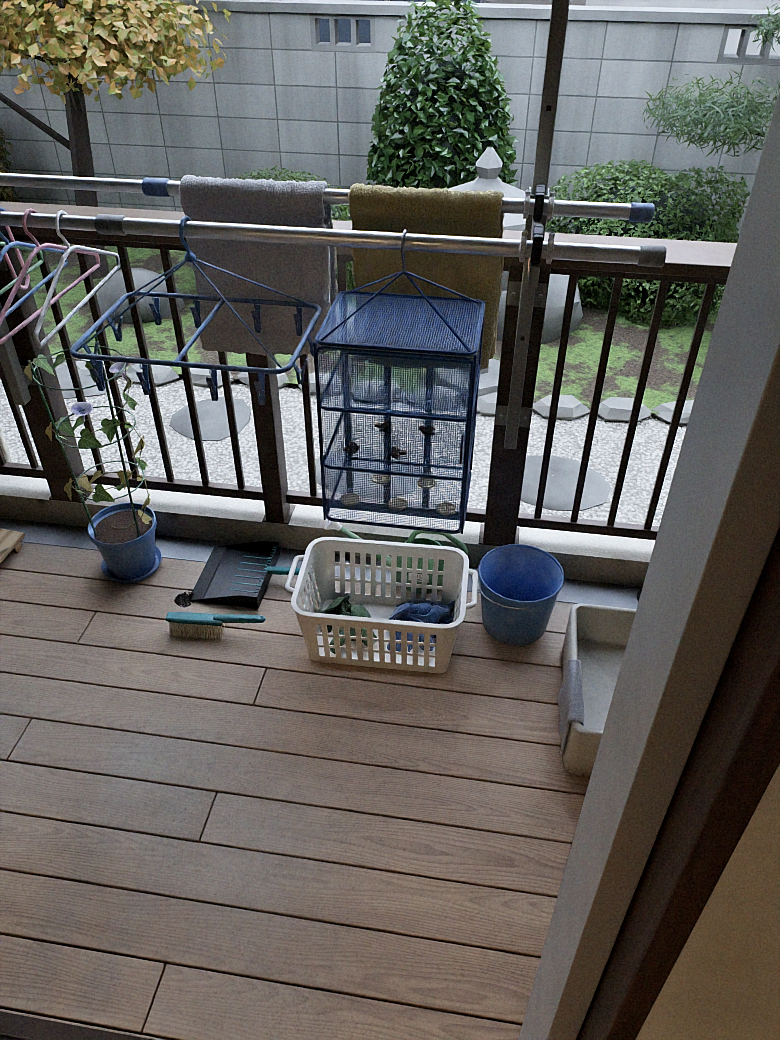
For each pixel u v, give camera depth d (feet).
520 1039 2.918
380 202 5.426
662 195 14.942
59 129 18.118
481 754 6.522
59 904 5.586
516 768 6.422
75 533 8.646
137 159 18.264
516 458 7.305
